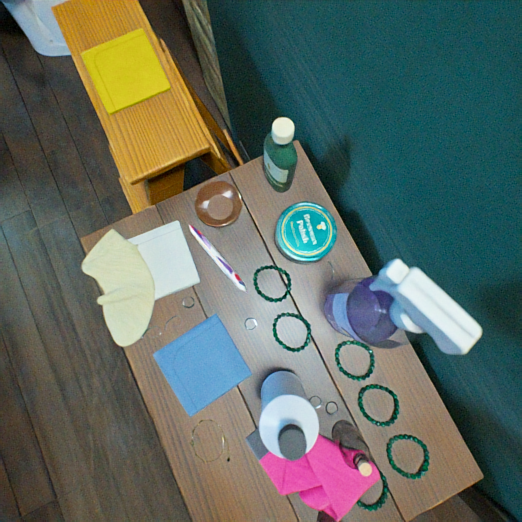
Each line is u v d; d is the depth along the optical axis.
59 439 1.127
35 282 1.224
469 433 0.448
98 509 1.089
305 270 0.481
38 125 1.340
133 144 0.516
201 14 0.834
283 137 0.357
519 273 0.234
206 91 1.371
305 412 0.315
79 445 1.125
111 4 0.563
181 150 0.515
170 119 0.525
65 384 1.159
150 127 0.522
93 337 1.189
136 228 0.492
